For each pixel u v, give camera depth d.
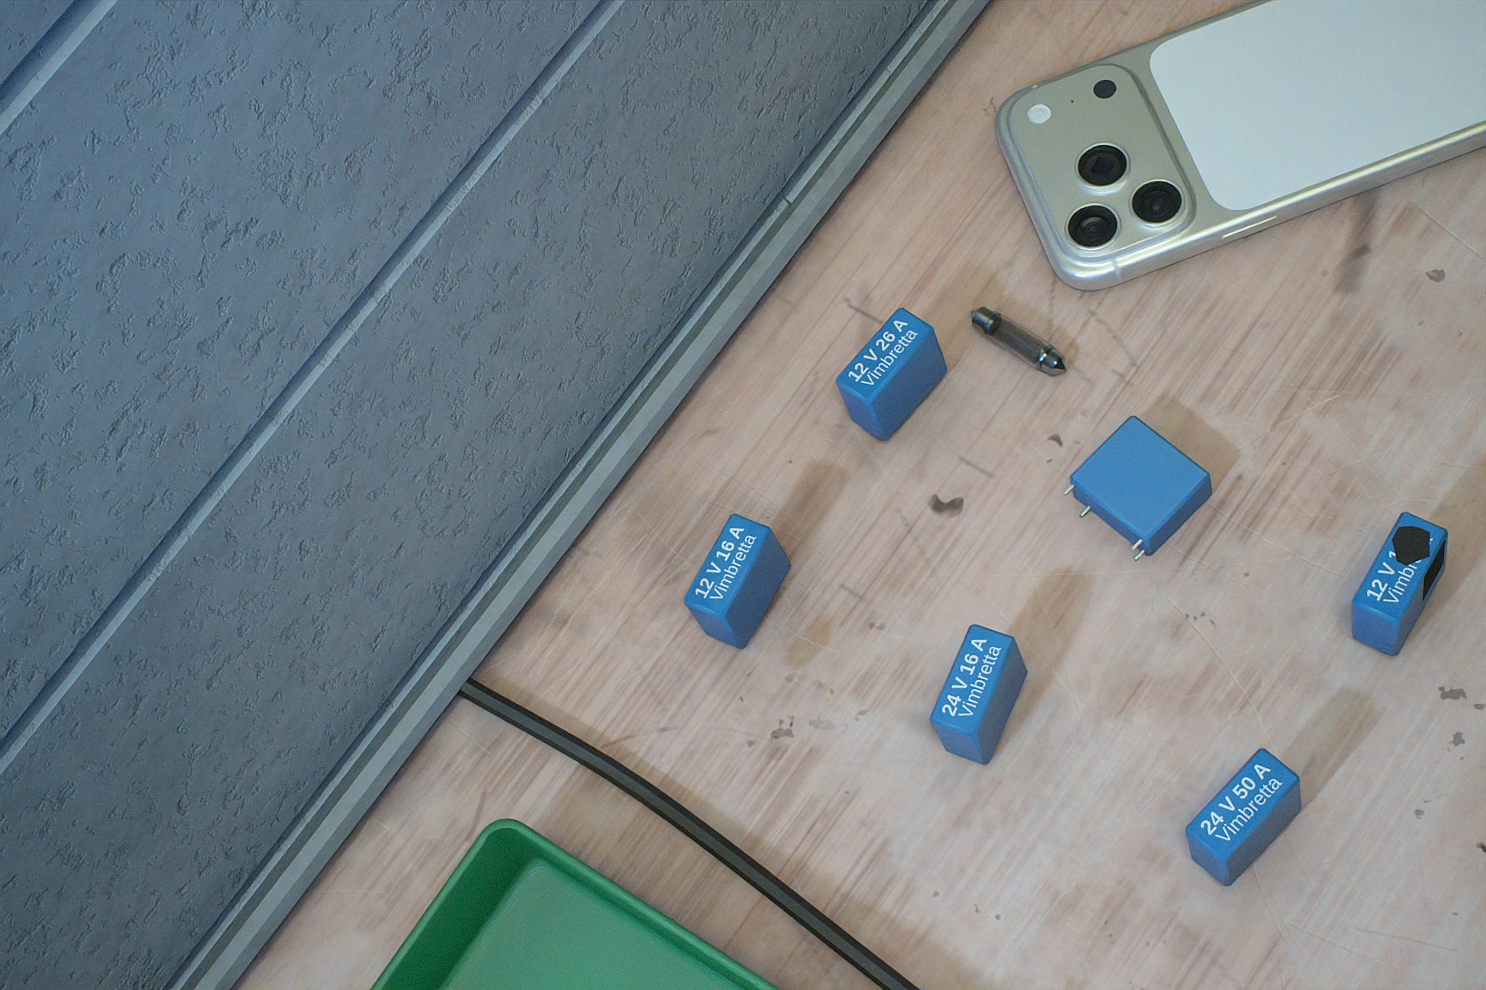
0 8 0.416
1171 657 0.604
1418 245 0.638
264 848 0.632
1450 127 0.641
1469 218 0.637
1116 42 0.689
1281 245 0.647
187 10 0.454
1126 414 0.637
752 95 0.648
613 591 0.651
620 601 0.649
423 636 0.646
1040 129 0.669
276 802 0.626
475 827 0.630
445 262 0.568
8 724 0.517
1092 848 0.588
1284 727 0.589
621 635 0.644
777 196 0.693
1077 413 0.640
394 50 0.512
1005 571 0.625
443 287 0.572
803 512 0.647
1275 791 0.553
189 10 0.455
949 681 0.585
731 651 0.634
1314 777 0.582
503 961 0.608
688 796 0.619
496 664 0.649
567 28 0.561
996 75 0.694
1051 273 0.661
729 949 0.599
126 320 0.484
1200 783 0.588
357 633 0.618
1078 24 0.695
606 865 0.616
